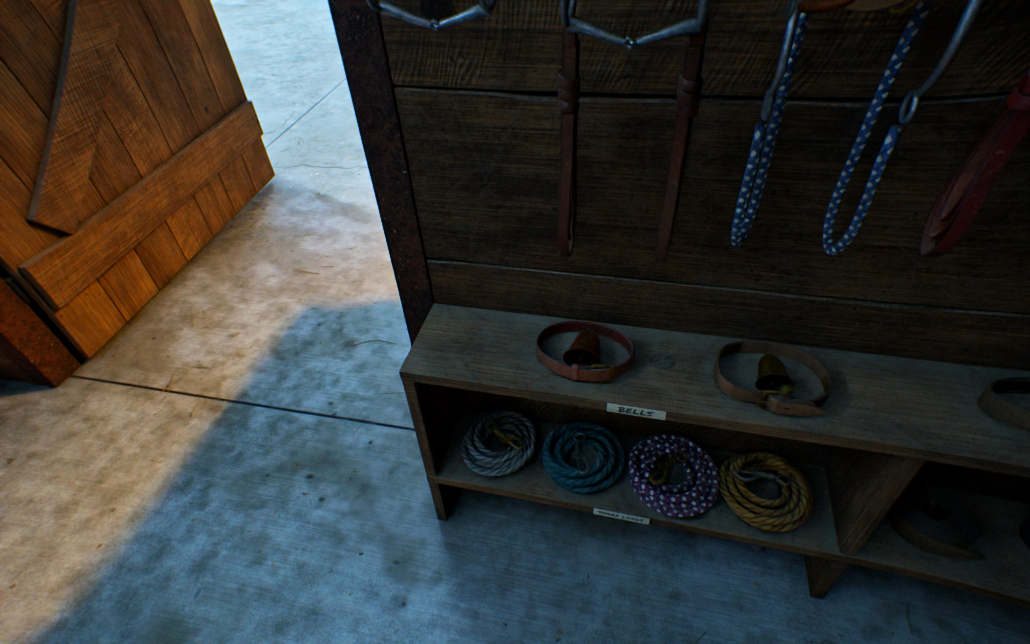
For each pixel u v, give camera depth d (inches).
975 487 41.68
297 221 86.09
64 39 60.64
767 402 32.54
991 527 40.17
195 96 76.88
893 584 44.10
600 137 30.69
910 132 27.25
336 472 53.68
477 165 33.49
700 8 21.69
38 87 58.58
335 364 63.92
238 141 84.44
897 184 28.89
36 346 61.14
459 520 49.44
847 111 27.19
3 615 46.75
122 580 47.55
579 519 48.92
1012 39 24.67
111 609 46.00
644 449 43.81
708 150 29.86
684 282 35.89
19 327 59.48
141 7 68.51
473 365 36.93
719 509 41.72
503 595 44.76
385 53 30.34
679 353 36.74
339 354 65.05
